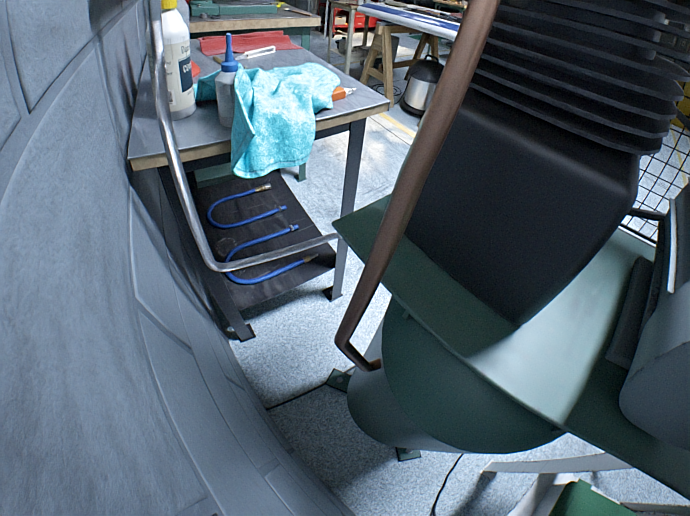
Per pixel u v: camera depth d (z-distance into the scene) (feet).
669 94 0.299
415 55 9.457
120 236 0.603
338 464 0.653
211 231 2.432
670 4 0.274
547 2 0.485
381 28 7.454
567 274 0.353
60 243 0.268
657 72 0.304
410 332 0.631
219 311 2.107
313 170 4.839
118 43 1.151
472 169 0.534
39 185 0.272
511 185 0.461
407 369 0.518
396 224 0.384
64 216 0.325
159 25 0.894
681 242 0.311
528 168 0.433
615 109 0.406
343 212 2.019
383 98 1.775
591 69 0.392
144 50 2.110
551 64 0.497
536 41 0.520
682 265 0.248
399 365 0.542
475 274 0.526
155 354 0.380
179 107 1.196
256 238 2.483
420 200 0.666
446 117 0.351
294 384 1.487
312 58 2.419
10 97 0.237
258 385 1.397
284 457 0.473
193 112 1.305
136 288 0.533
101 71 0.829
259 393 1.313
